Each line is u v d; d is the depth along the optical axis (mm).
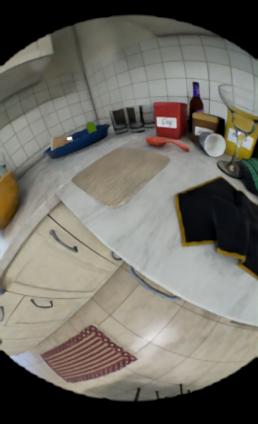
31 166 482
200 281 82
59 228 288
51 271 304
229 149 203
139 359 302
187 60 119
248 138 137
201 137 219
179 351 305
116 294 761
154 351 355
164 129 298
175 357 262
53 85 276
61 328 498
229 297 60
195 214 126
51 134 498
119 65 255
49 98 328
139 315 620
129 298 728
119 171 212
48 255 279
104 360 284
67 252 349
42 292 279
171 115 245
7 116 183
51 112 406
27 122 321
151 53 144
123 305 692
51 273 306
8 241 151
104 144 357
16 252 178
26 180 360
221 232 93
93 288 636
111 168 226
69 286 418
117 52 167
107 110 582
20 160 409
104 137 402
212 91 194
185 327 469
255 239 82
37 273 251
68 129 571
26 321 180
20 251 189
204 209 120
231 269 78
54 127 486
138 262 108
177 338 412
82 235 379
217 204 101
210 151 228
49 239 268
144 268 103
